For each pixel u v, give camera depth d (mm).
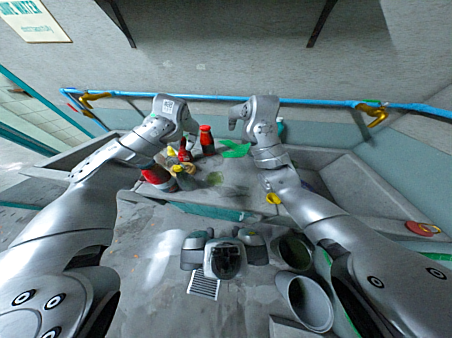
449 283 74
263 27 369
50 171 548
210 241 367
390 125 556
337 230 120
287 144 761
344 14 326
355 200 583
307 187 693
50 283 75
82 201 126
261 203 430
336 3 313
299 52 403
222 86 536
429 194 405
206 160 617
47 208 114
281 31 370
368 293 79
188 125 240
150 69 524
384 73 413
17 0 403
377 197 499
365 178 559
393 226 371
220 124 722
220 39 407
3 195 1230
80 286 78
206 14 365
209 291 716
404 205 429
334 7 319
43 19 435
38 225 100
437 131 417
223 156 648
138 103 690
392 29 334
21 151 1854
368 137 635
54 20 433
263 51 415
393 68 399
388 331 69
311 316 557
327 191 745
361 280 85
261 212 411
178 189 476
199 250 371
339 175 701
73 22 431
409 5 299
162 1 357
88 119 883
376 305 75
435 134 420
